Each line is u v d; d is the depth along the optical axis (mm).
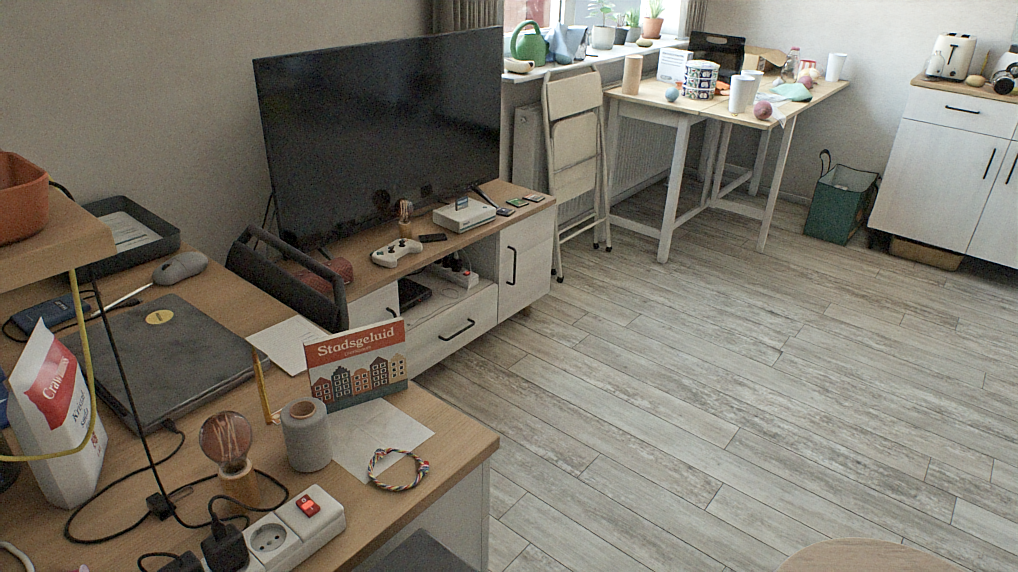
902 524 1648
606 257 2993
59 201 463
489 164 2236
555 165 2612
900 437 1948
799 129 3530
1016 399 2121
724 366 2260
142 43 1425
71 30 1304
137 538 701
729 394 2122
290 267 1779
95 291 543
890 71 3129
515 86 2546
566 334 2415
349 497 767
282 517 689
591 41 3165
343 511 709
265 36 1656
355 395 907
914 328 2514
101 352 969
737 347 2367
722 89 2897
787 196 3707
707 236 3236
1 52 1219
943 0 2870
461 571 671
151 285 1199
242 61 1631
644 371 2223
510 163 2697
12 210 385
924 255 3012
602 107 2776
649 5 3270
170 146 1561
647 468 1818
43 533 698
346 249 1886
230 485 713
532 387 2130
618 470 1809
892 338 2446
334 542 709
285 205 1634
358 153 1763
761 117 2422
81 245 415
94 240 420
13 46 1231
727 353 2331
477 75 2031
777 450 1891
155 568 668
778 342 2403
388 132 1822
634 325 2482
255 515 737
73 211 447
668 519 1658
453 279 2175
